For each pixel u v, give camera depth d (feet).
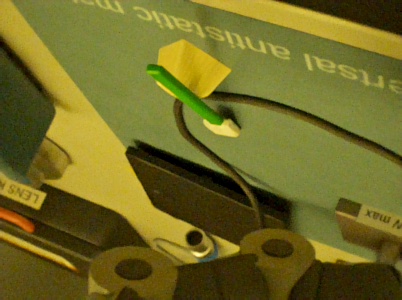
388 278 0.794
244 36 1.180
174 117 1.590
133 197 2.416
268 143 1.535
